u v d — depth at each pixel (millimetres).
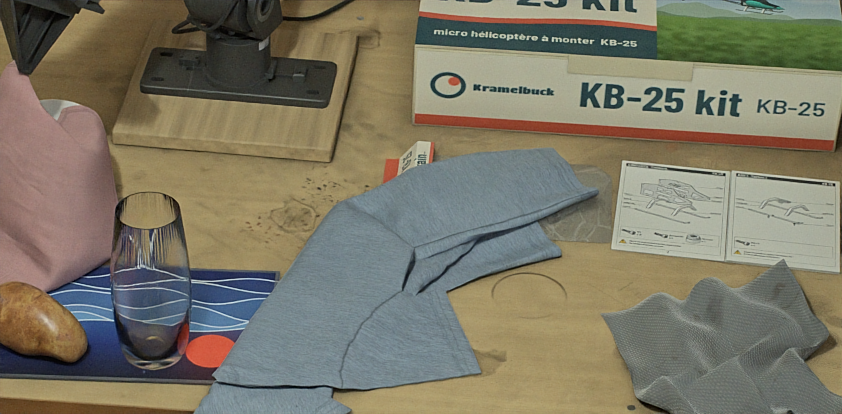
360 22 2537
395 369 2075
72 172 2109
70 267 2139
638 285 2184
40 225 2123
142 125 2339
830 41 2349
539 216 2226
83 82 2429
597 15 2376
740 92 2329
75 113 2179
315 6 2561
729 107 2341
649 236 2243
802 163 2350
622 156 2350
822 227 2260
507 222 2216
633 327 2130
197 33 2478
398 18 2546
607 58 2315
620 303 2162
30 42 2056
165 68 2405
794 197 2298
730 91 2329
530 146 2360
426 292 2155
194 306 2136
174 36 2472
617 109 2352
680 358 2067
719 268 2208
